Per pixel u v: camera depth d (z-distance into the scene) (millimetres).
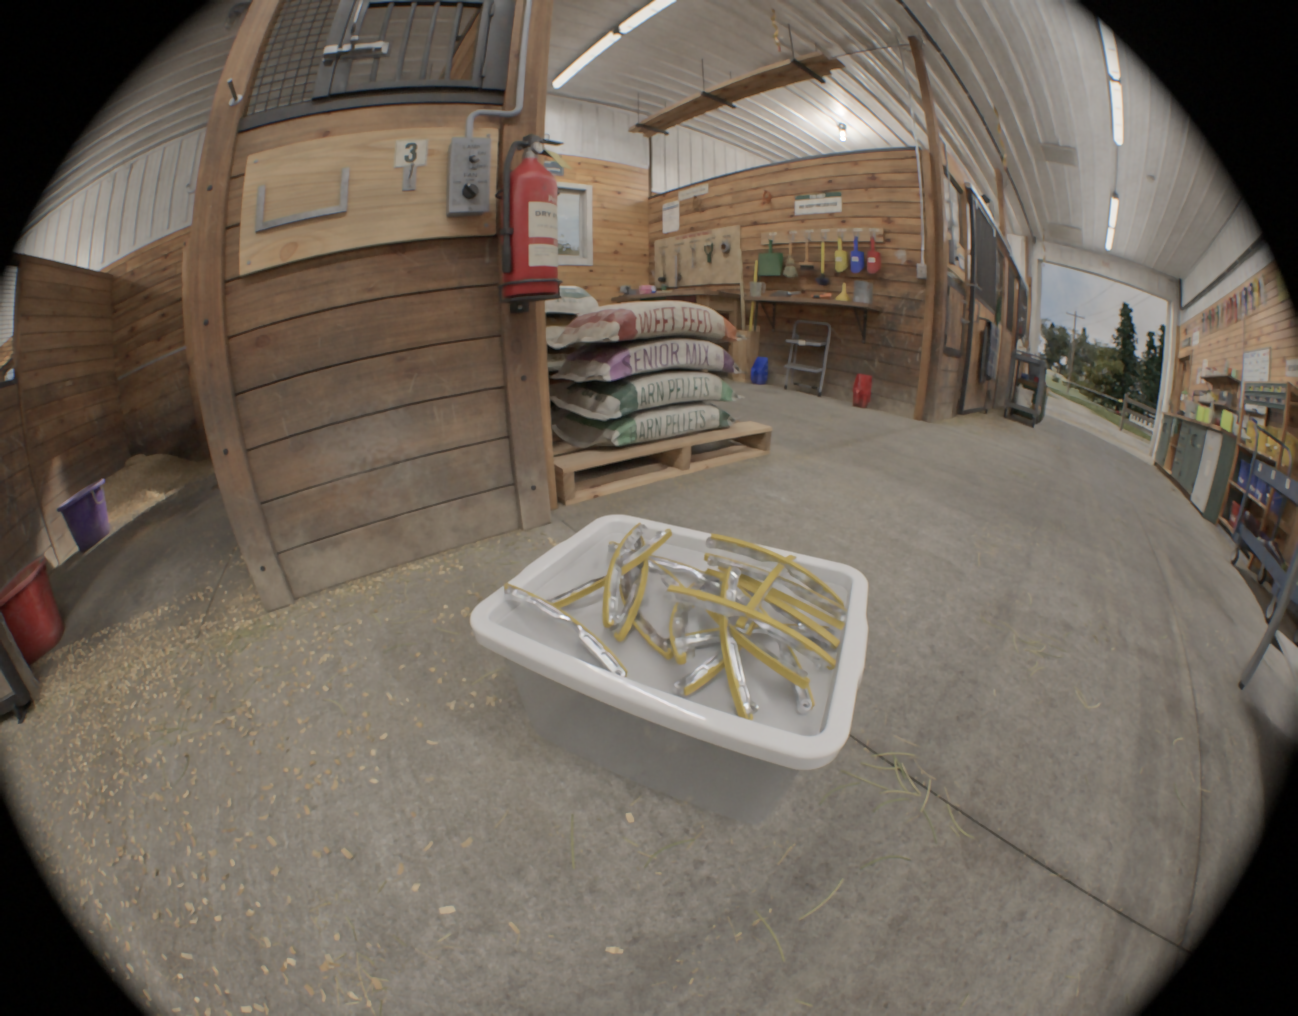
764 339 3886
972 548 1085
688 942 324
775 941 314
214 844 290
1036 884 261
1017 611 797
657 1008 250
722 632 444
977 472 1784
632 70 2638
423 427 944
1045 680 588
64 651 416
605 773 544
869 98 2492
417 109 558
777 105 3173
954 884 318
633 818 478
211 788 371
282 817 384
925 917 292
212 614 770
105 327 1260
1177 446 2219
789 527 1214
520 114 686
